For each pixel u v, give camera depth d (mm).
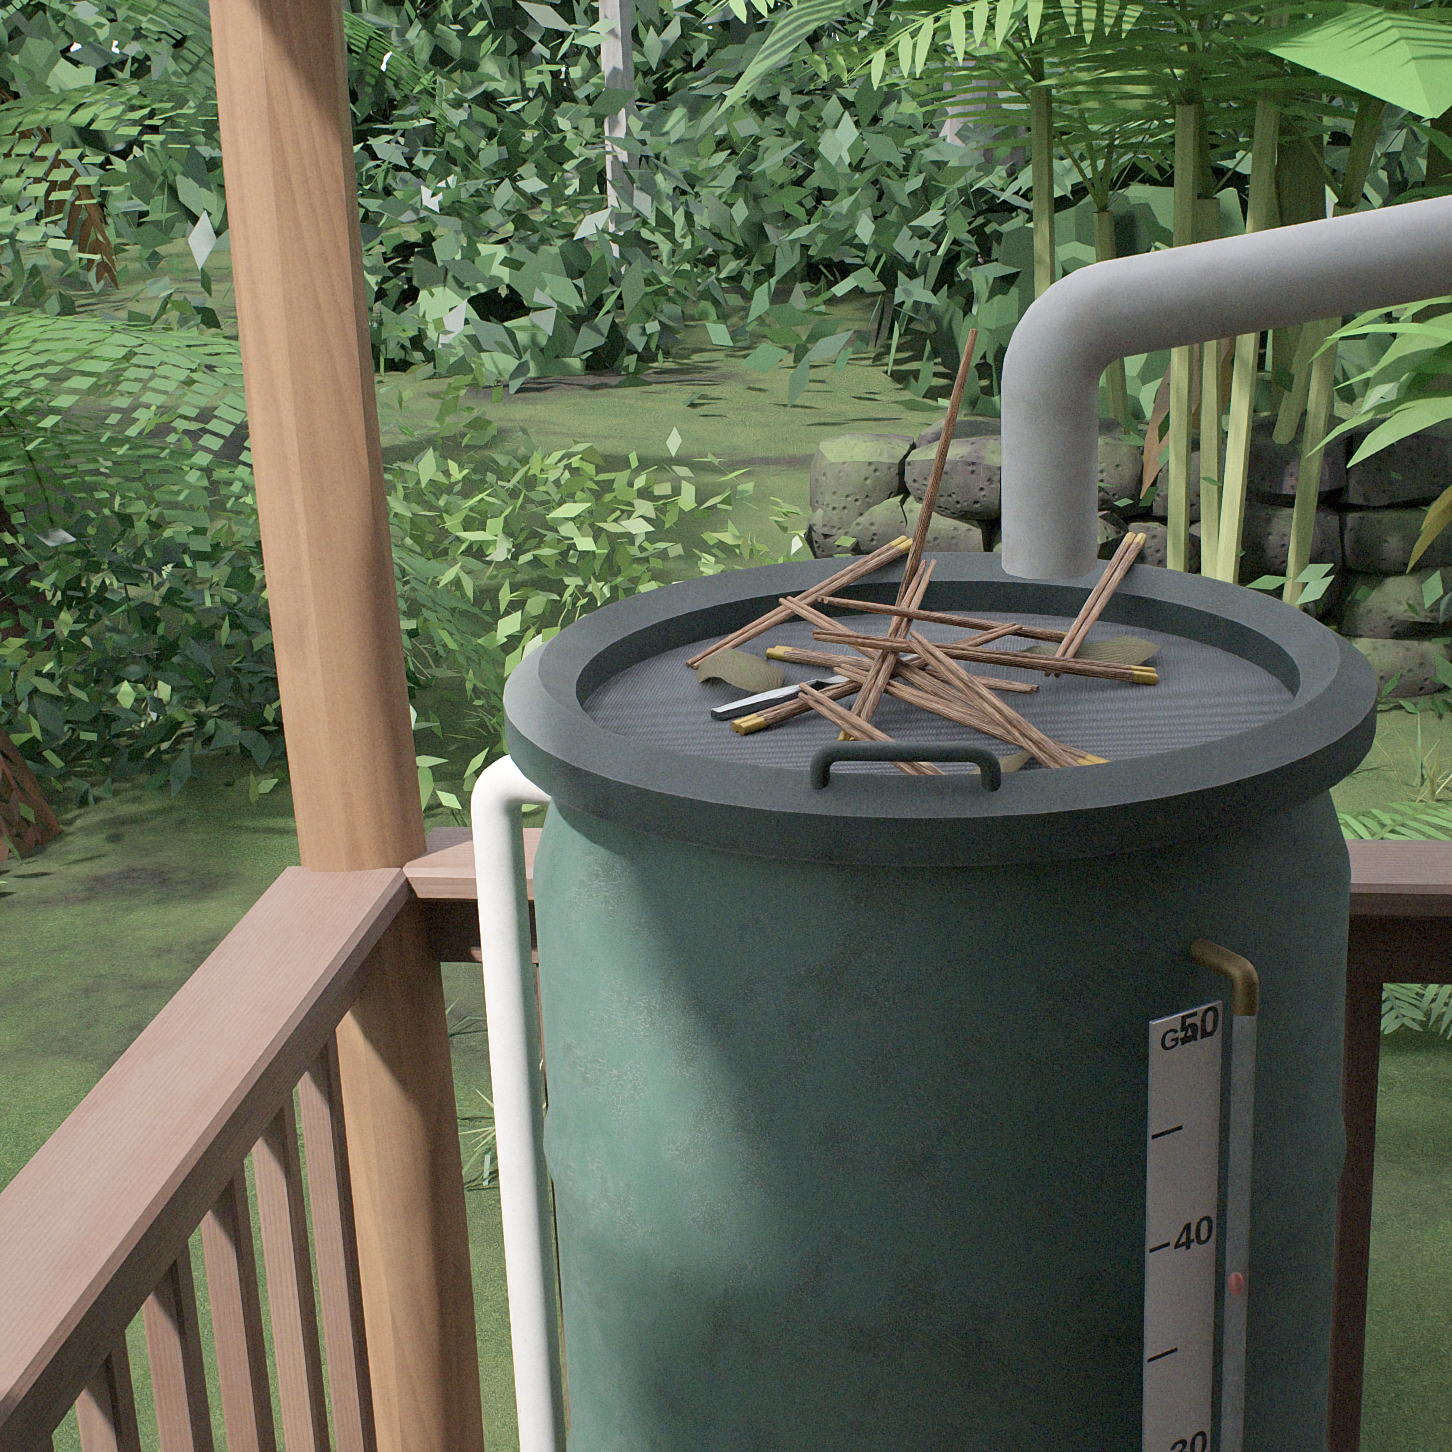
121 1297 1730
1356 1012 2256
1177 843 1421
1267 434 6317
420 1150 2412
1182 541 6094
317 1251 2284
